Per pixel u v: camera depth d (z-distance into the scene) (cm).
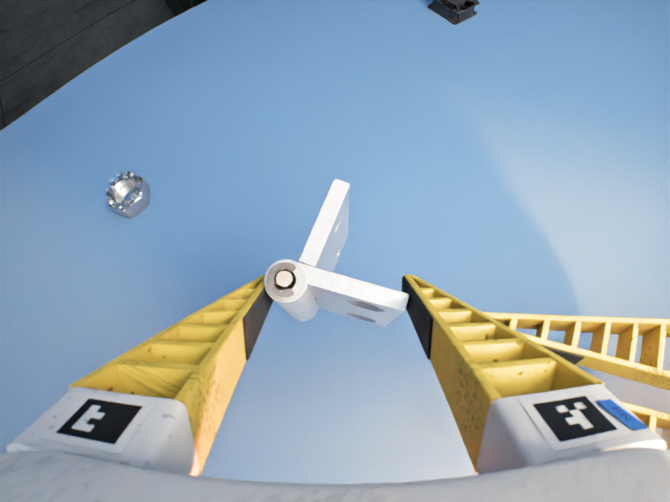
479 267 41.3
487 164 45.3
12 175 48.8
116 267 43.0
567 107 48.1
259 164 46.4
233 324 12.3
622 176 44.4
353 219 43.6
